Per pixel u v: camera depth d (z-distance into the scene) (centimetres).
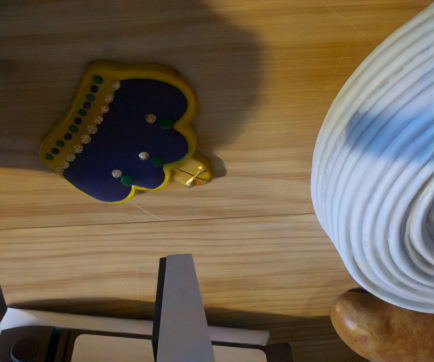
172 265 11.7
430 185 19.2
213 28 20.0
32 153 24.4
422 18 18.2
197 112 22.9
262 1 19.2
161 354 8.6
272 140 24.3
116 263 31.1
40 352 30.0
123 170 24.3
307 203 27.7
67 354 30.4
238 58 21.0
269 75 21.6
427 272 23.4
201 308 9.9
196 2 19.2
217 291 33.7
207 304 34.9
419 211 20.1
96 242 29.5
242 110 22.9
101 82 20.6
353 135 19.3
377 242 21.4
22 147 24.1
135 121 22.1
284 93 22.3
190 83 21.8
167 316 9.7
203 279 32.7
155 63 21.0
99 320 33.1
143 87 20.9
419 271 23.1
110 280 32.4
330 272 32.6
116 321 33.4
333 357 41.5
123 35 20.1
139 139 22.9
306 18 19.8
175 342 8.9
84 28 19.8
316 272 32.5
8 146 24.0
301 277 32.9
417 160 18.1
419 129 17.3
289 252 30.9
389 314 31.2
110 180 24.7
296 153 25.0
